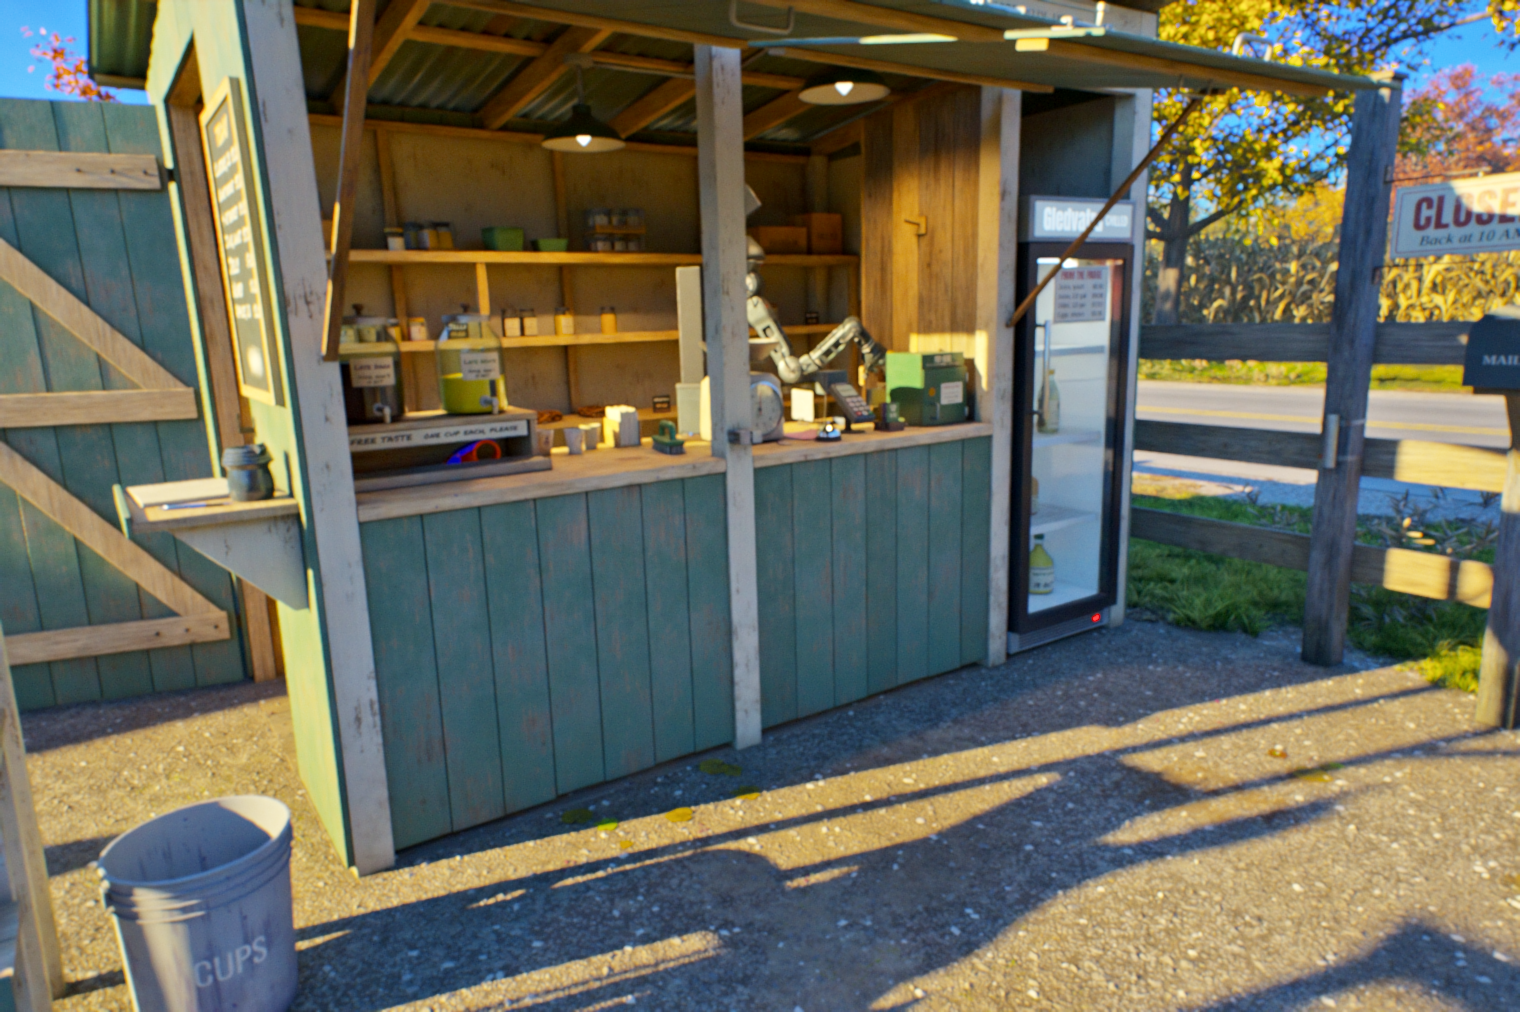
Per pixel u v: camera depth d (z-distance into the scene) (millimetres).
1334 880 2231
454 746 2446
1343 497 3356
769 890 2238
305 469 2144
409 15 2968
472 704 2456
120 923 1759
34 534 3312
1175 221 19003
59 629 3386
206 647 3541
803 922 2119
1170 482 7017
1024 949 2014
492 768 2514
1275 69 2083
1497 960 1968
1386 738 2925
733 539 2822
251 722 3287
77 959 2101
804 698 3087
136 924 1739
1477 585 3171
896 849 2390
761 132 4572
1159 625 3967
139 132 3202
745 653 2910
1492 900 2155
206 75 2366
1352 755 2822
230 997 1807
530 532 2476
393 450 2756
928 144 3501
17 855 1722
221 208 2398
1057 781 2705
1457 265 16854
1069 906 2147
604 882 2290
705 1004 1882
